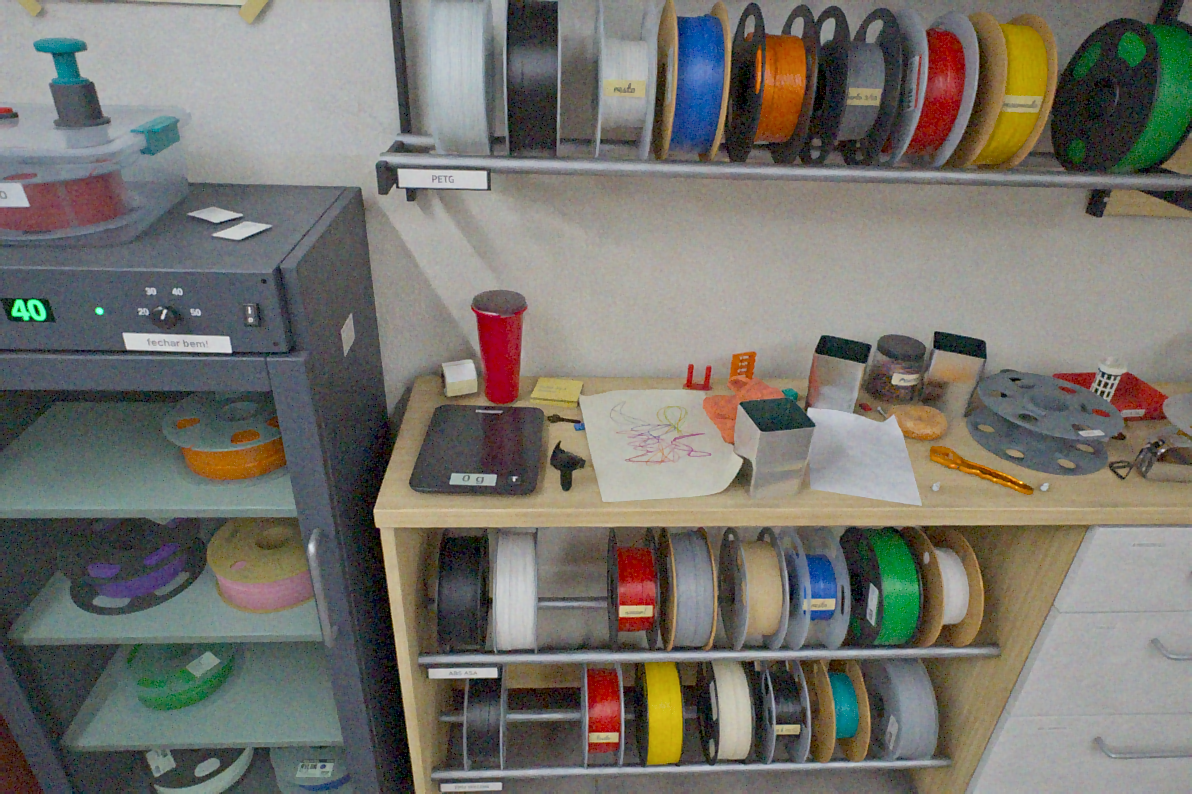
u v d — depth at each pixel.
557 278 1.249
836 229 1.232
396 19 1.015
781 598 1.199
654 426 1.179
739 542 1.221
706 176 0.979
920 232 1.242
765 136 0.988
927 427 1.163
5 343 0.848
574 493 1.024
